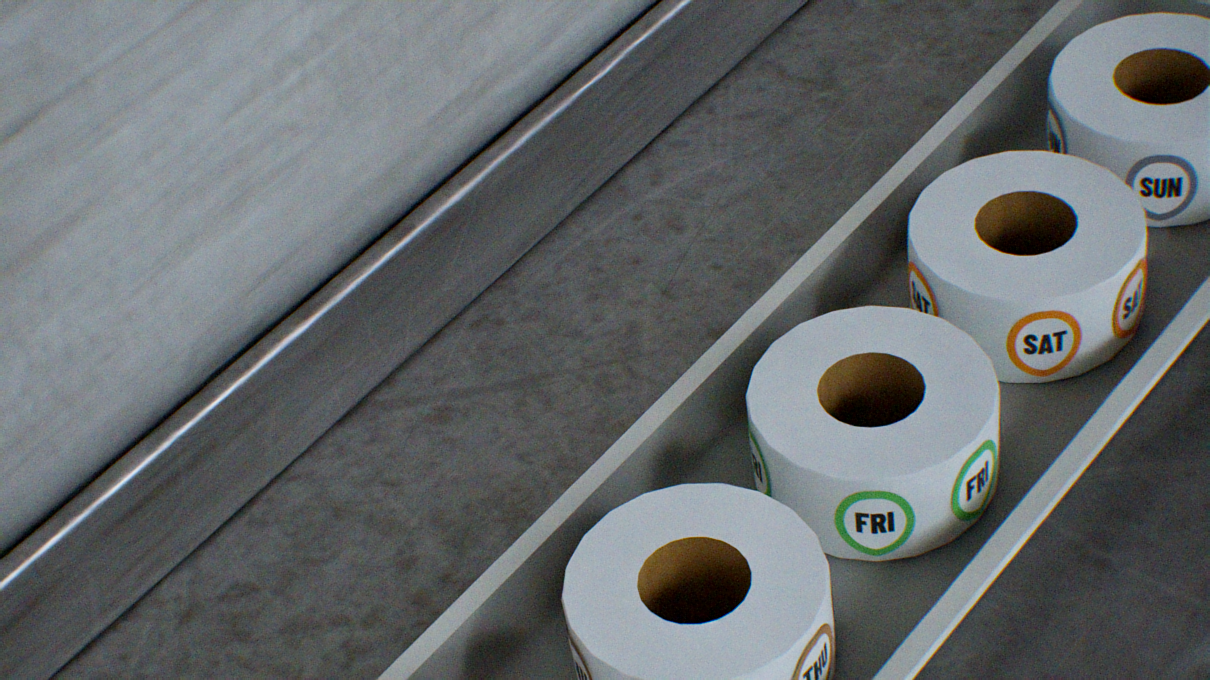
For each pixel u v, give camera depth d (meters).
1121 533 0.539
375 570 0.566
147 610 0.567
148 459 0.552
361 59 0.576
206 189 0.548
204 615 0.563
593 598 0.505
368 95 0.583
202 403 0.563
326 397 0.598
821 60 0.698
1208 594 0.522
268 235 0.573
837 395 0.558
